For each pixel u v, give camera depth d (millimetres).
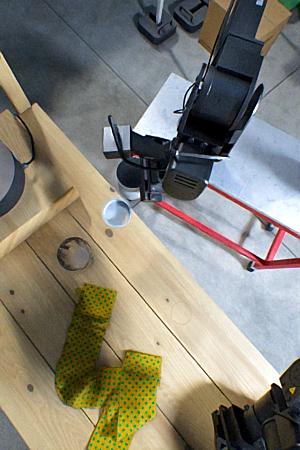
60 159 740
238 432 426
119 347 635
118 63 1750
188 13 1760
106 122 1646
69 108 1657
